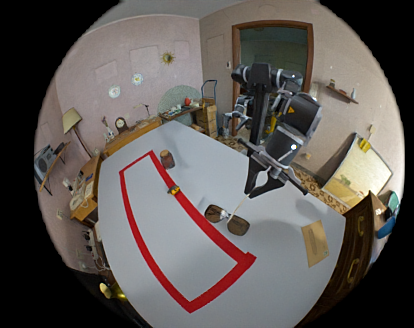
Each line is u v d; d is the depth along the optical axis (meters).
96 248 0.225
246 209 0.333
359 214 0.154
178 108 1.383
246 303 0.099
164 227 0.284
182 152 0.571
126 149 0.643
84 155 0.715
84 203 0.294
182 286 0.144
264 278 0.157
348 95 0.411
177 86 1.516
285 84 0.296
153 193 0.381
